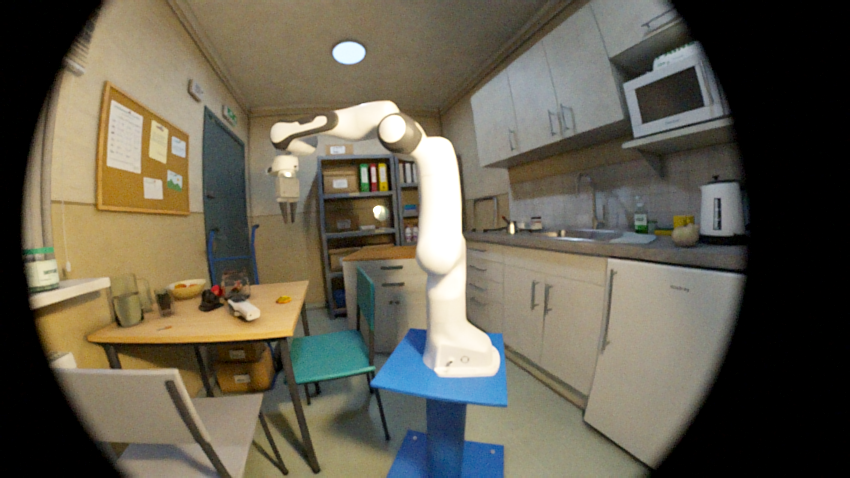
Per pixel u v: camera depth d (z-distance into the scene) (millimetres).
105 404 260
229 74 1822
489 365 547
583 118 990
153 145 936
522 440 788
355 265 1736
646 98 637
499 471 658
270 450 824
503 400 428
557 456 657
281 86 2228
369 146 2939
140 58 757
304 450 844
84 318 502
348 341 1118
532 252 1177
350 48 1728
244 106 2388
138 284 807
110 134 649
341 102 2788
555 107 1146
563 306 978
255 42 1510
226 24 1250
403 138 546
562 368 954
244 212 2395
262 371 1268
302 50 1725
